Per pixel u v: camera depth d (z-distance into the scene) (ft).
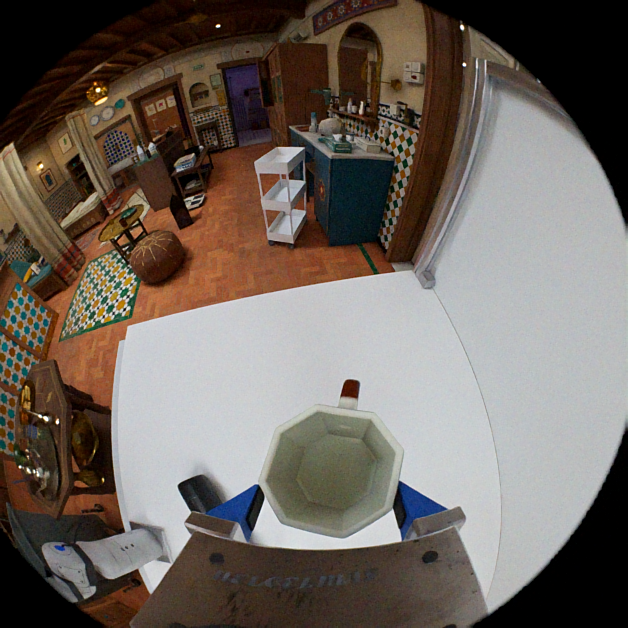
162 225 7.294
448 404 1.387
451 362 1.553
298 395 1.557
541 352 0.731
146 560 0.656
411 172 3.171
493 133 0.543
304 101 4.857
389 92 2.371
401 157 3.305
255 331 1.843
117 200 9.403
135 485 1.200
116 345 4.694
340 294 1.969
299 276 5.257
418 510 0.231
